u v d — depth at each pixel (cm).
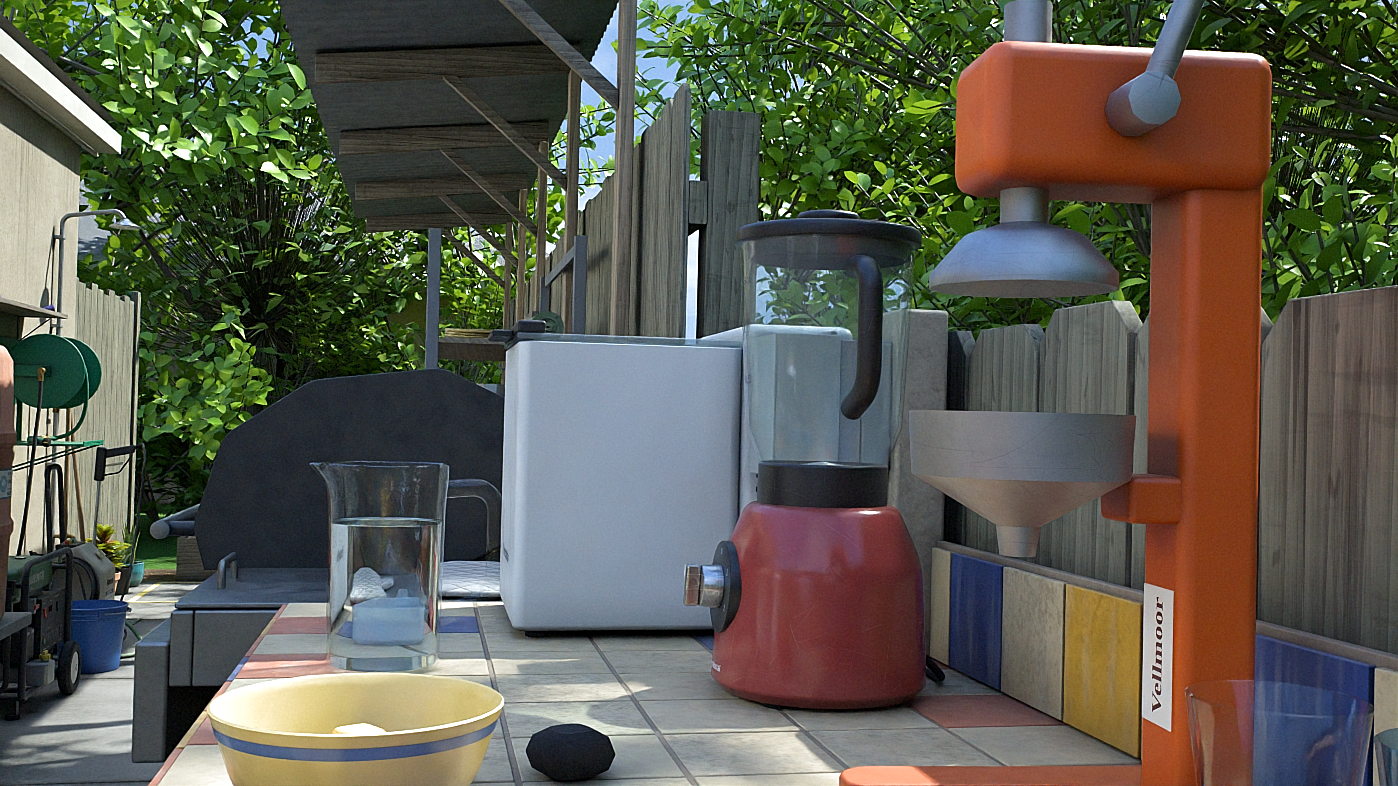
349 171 631.1
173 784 75.3
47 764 407.6
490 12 395.9
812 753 85.9
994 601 107.8
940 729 93.5
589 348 127.6
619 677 109.8
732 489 130.2
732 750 86.2
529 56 433.7
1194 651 65.4
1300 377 76.1
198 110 946.8
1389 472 68.9
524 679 107.5
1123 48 65.0
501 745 86.0
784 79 937.6
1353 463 71.6
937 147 924.8
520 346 127.0
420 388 188.4
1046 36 66.7
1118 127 63.9
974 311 588.7
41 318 654.0
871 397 95.2
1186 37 62.0
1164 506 65.8
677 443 129.1
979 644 110.4
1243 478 65.8
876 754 86.0
